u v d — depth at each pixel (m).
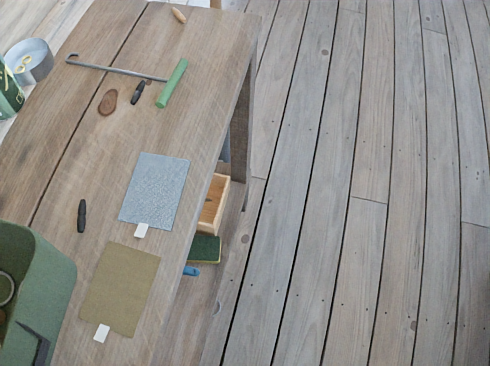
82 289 0.435
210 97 0.566
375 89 1.538
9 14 0.561
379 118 1.470
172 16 0.651
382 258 1.230
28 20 0.614
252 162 1.372
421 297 1.152
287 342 1.094
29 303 0.337
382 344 1.086
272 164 1.371
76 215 0.478
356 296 1.158
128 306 0.426
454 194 1.321
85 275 0.443
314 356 1.075
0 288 0.426
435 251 1.222
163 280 0.443
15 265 0.440
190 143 0.529
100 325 0.413
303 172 1.356
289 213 1.285
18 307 0.318
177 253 0.458
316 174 1.353
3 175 0.503
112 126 0.541
